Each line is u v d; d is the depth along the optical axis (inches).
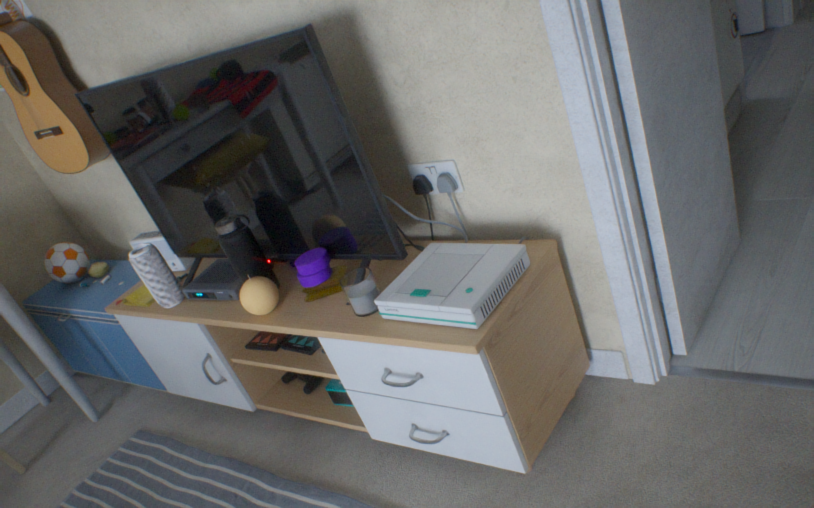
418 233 76.48
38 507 93.46
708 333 74.35
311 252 71.71
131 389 111.33
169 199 82.52
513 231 69.00
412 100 65.55
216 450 89.37
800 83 114.00
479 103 61.80
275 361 80.20
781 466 58.31
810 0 142.56
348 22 63.89
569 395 69.37
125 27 81.18
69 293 108.91
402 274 64.68
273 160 67.78
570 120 57.46
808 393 63.36
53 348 120.85
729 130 108.96
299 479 78.98
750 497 57.03
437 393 63.27
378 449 78.29
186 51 78.14
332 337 65.97
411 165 70.30
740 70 99.02
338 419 79.45
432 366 61.04
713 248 76.71
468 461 71.77
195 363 88.34
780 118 106.88
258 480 80.79
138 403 106.78
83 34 86.30
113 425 104.07
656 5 59.71
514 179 64.96
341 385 80.04
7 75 91.04
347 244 69.81
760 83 119.40
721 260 79.31
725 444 62.11
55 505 92.39
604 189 59.83
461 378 59.86
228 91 65.00
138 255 79.83
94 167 105.49
